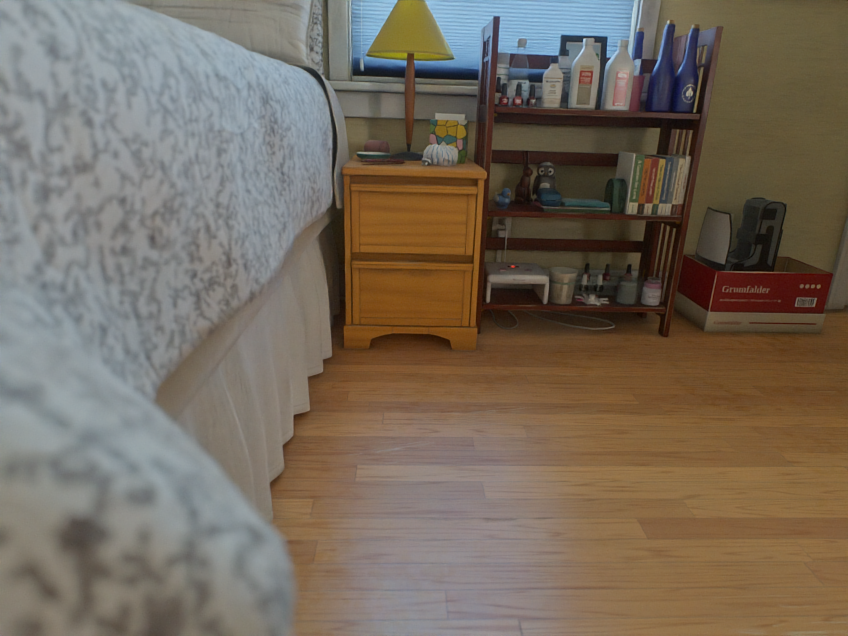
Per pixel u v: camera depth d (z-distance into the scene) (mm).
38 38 362
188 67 605
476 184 1702
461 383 1619
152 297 515
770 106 2131
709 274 2061
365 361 1737
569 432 1389
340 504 1108
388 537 1027
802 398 1604
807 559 1011
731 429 1429
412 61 1861
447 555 991
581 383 1645
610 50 2063
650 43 2026
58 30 384
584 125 2039
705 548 1029
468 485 1178
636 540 1042
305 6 1700
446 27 2016
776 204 2073
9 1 348
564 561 987
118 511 178
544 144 2140
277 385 1217
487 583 935
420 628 849
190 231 594
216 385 791
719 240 2043
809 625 878
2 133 320
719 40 1709
